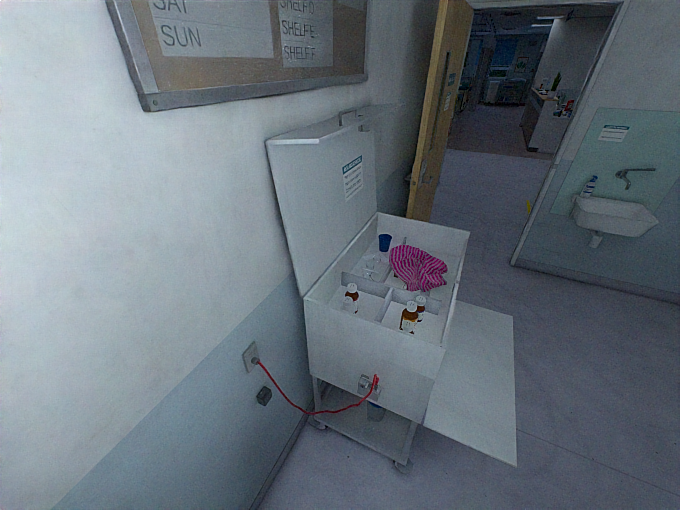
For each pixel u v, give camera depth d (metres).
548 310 2.433
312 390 1.642
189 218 0.610
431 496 1.388
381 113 1.031
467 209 4.069
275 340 1.092
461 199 4.360
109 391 0.547
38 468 0.470
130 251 0.516
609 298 2.563
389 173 1.957
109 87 0.427
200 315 0.709
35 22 0.345
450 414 1.149
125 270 0.516
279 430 1.351
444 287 1.337
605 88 2.030
